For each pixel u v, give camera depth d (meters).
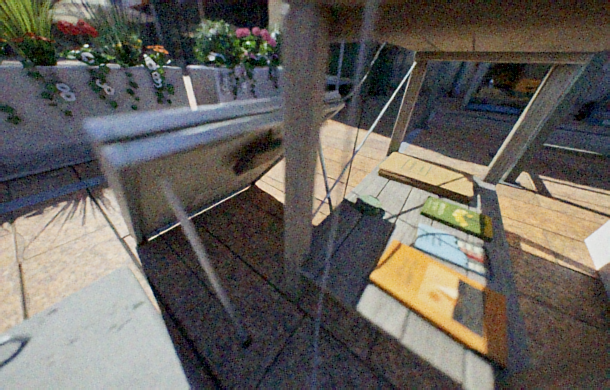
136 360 0.356
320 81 0.233
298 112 0.247
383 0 0.173
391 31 0.187
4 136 0.881
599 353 0.177
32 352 0.361
